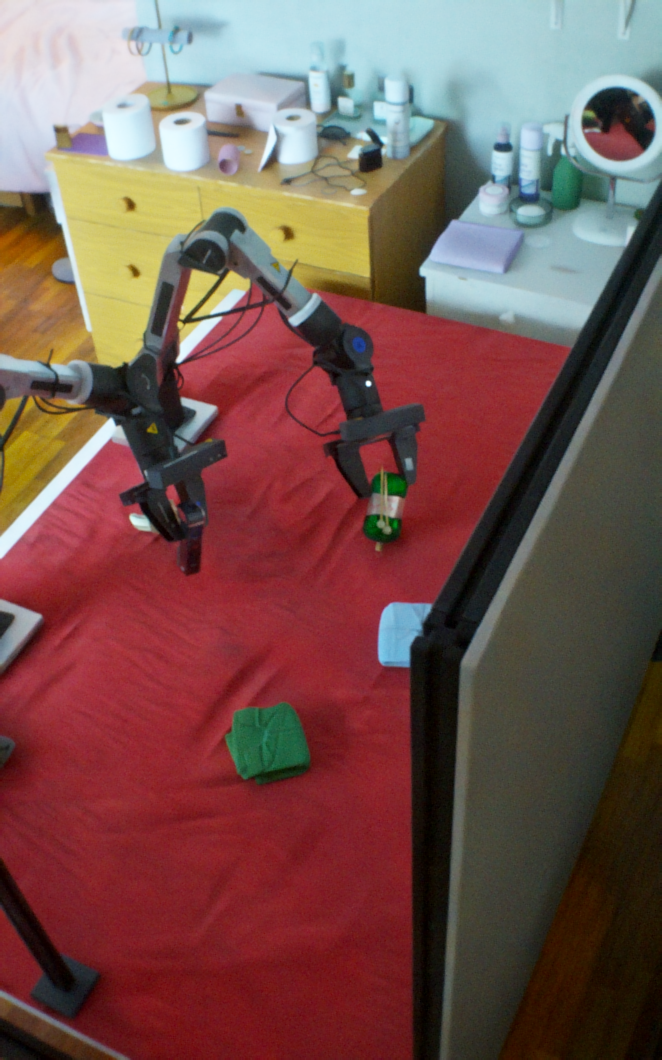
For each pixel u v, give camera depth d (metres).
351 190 2.161
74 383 1.428
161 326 1.701
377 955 1.220
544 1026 1.835
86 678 1.521
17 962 1.229
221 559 1.669
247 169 2.253
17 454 2.982
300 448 1.838
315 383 1.959
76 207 2.466
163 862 1.316
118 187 2.369
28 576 1.664
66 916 1.269
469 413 1.880
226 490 1.776
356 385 1.639
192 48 2.537
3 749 1.422
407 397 1.918
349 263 2.236
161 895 1.285
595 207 2.311
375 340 2.042
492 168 2.323
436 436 1.842
